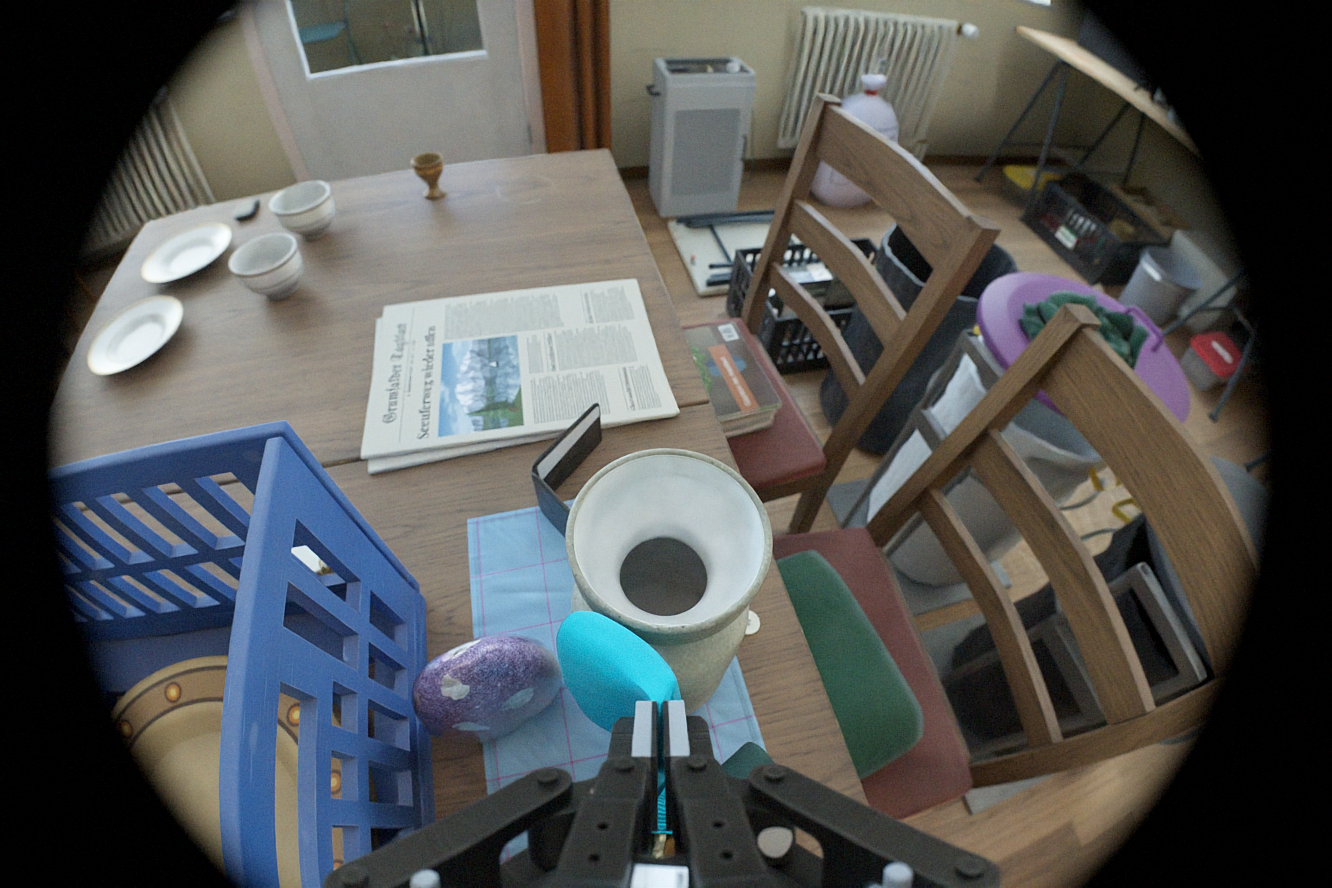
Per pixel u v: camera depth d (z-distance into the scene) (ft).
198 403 1.817
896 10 6.499
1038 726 1.747
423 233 2.487
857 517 4.438
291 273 2.094
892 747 1.907
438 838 0.322
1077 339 1.573
